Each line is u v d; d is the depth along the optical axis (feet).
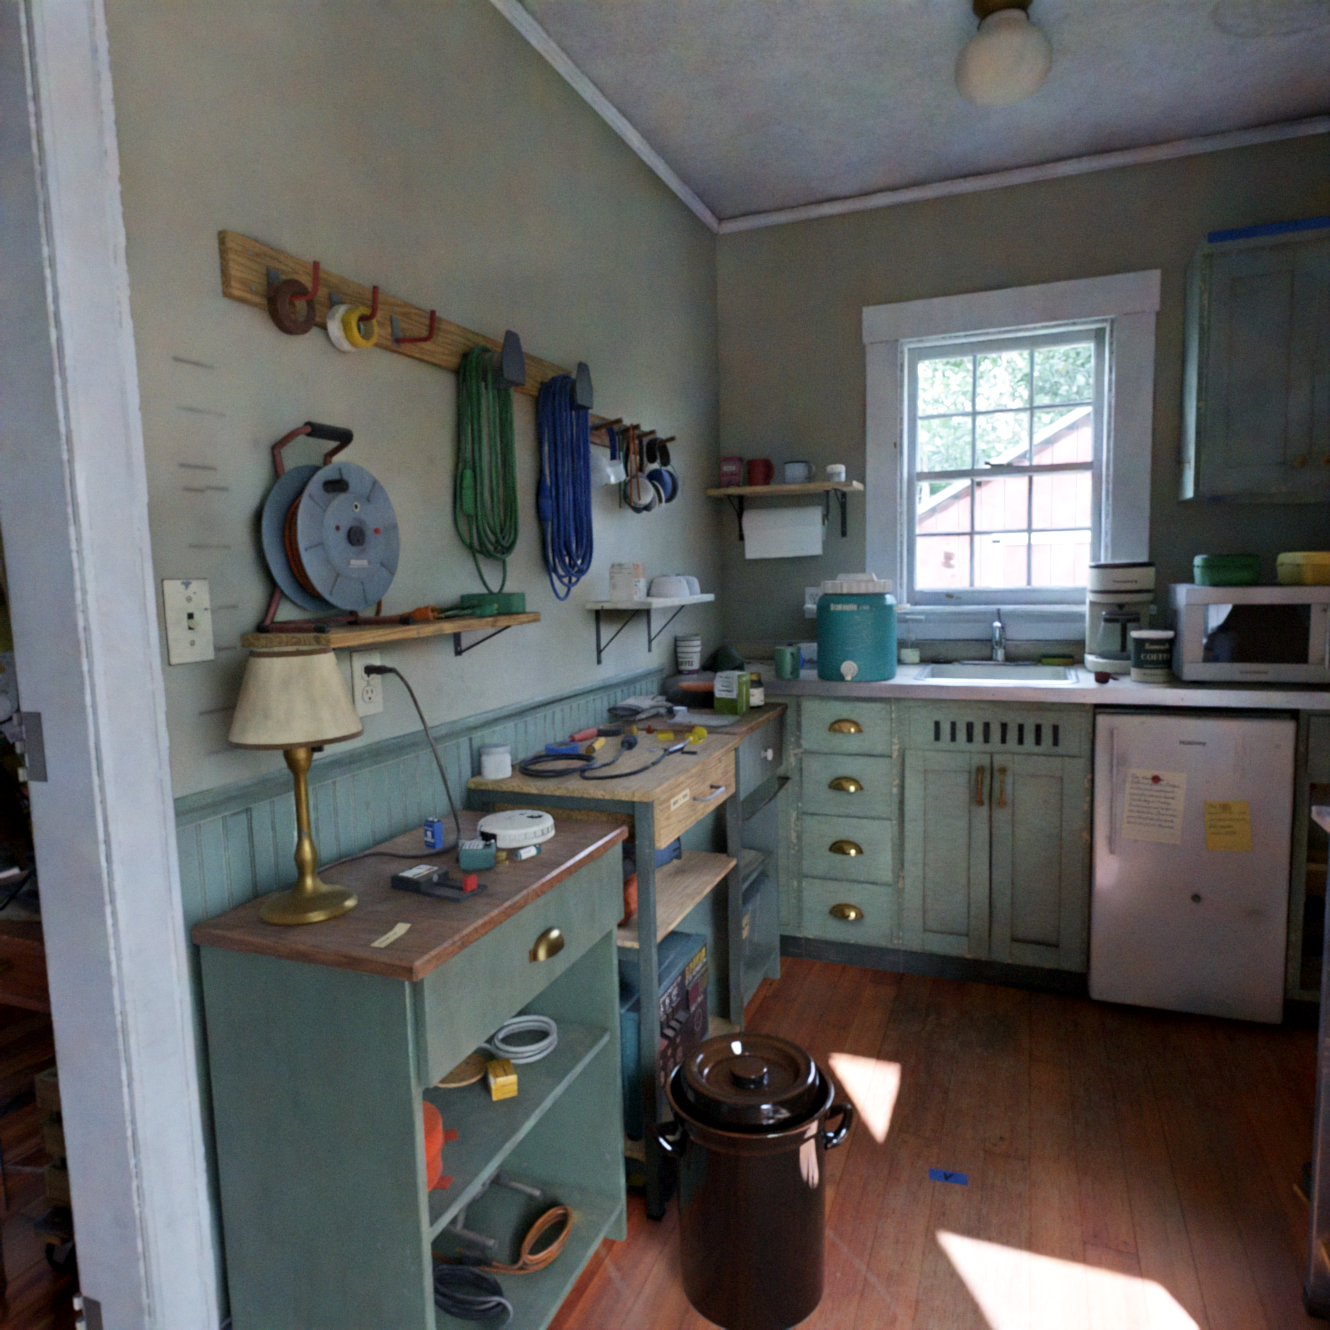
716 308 10.828
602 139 7.915
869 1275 5.275
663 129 8.484
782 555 10.398
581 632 7.686
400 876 4.310
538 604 7.005
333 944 3.707
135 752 3.791
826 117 8.337
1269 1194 5.855
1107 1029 7.955
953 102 8.126
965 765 8.455
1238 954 7.732
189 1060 4.037
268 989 3.857
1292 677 7.603
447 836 5.195
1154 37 7.190
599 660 7.984
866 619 8.581
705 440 10.535
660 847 5.643
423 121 5.602
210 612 4.181
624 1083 5.814
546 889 4.451
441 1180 4.114
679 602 8.090
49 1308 5.192
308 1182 3.895
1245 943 7.703
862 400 10.356
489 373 5.784
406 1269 3.742
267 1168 3.978
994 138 8.839
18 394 3.597
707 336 10.544
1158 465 9.343
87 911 3.784
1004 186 9.584
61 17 3.457
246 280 4.284
